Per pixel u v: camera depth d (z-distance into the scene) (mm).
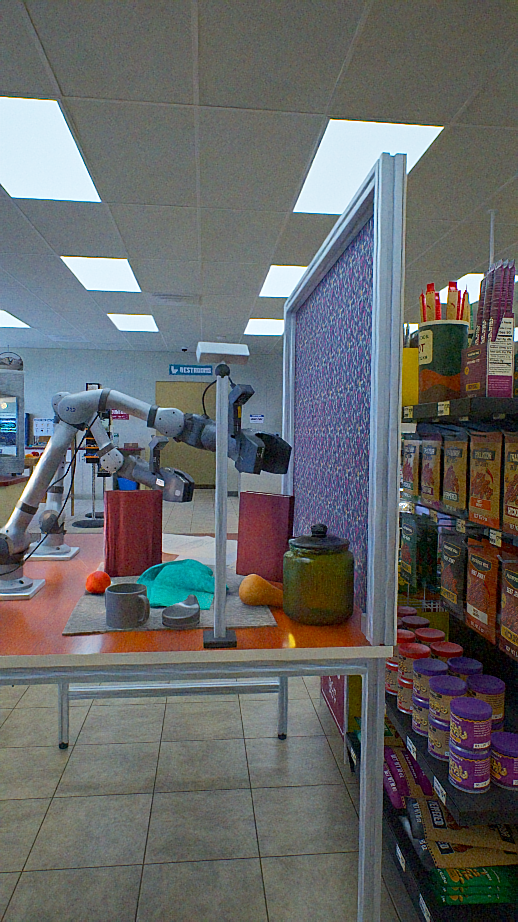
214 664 1039
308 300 1940
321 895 1492
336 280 1538
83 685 2710
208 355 1028
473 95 2586
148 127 2897
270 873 1565
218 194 3697
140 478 1762
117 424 10735
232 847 1661
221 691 2221
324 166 3286
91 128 2914
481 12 2083
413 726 1502
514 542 1624
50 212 4038
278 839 1697
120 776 1997
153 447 1698
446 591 1609
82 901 1463
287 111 2735
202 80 2506
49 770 2027
